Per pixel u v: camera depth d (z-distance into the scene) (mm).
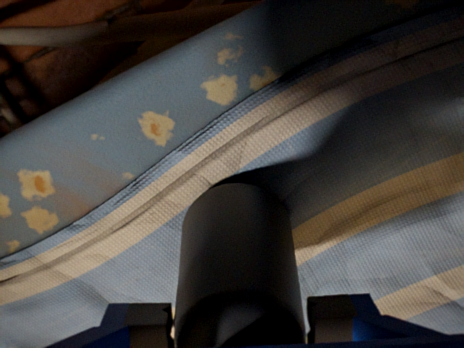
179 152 217
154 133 216
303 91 208
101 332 155
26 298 243
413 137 216
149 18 603
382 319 157
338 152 218
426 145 217
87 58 1124
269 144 216
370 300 169
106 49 1118
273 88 208
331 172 221
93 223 229
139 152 219
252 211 205
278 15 200
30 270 237
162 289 242
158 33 593
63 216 229
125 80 210
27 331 250
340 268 239
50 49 1119
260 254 188
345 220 230
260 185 223
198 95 210
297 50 204
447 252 237
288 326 174
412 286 243
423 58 204
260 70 207
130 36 633
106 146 217
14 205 227
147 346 161
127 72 212
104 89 212
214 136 215
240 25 202
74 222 229
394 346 123
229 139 215
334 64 204
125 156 219
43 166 220
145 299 244
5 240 233
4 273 238
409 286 243
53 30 769
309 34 202
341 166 220
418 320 251
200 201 216
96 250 234
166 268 237
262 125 213
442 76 206
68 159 219
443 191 225
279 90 208
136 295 243
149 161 220
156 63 208
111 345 155
